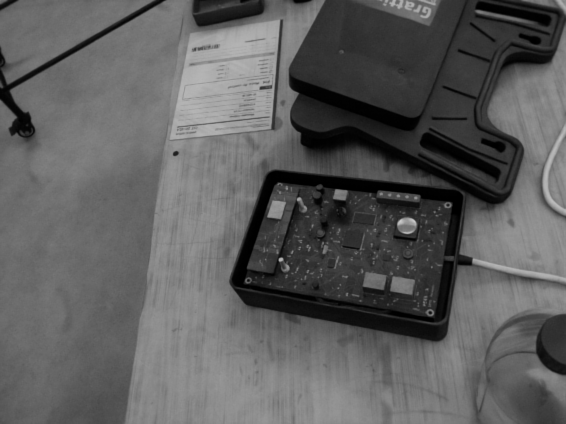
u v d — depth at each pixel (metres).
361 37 0.649
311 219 0.603
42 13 2.452
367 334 0.567
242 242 0.595
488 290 0.562
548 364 0.342
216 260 0.650
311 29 0.654
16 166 1.998
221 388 0.572
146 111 1.995
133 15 1.943
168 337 0.614
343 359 0.559
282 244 0.582
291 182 0.647
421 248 0.558
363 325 0.560
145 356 0.608
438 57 0.638
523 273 0.556
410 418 0.518
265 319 0.599
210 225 0.677
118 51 2.202
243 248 0.595
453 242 0.593
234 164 0.717
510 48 0.678
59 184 1.907
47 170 1.954
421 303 0.530
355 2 0.672
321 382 0.552
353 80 0.623
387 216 0.585
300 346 0.576
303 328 0.585
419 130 0.627
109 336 1.568
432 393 0.525
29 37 2.382
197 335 0.607
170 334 0.615
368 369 0.549
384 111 0.610
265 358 0.577
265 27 0.836
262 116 0.747
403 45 0.645
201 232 0.675
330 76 0.625
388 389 0.535
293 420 0.540
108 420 1.444
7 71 2.295
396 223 0.573
